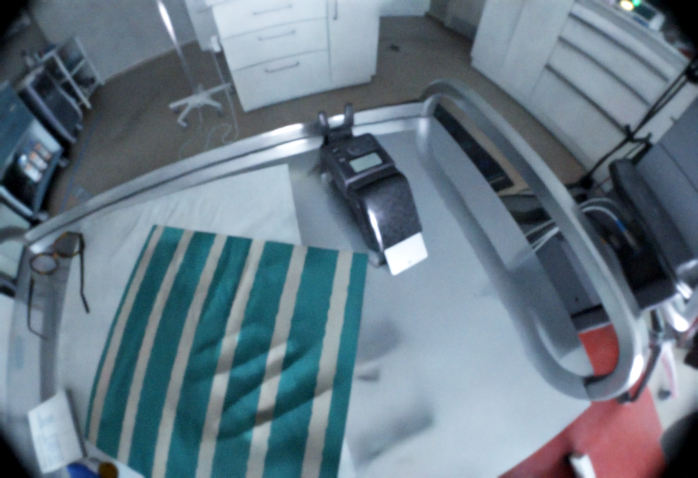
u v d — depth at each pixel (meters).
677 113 0.632
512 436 0.183
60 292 0.250
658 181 0.236
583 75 1.088
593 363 0.802
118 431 0.175
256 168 0.348
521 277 0.265
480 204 0.315
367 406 0.207
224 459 0.177
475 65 1.970
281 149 0.366
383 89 1.732
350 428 0.198
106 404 0.187
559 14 1.012
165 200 0.323
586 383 0.198
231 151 0.348
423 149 0.364
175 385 0.208
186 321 0.241
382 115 0.384
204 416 0.196
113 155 1.495
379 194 0.245
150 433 0.180
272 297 0.256
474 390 0.210
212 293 0.258
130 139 1.572
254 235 0.294
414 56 2.065
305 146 0.367
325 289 0.262
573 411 0.185
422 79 1.830
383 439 0.192
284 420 0.199
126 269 0.271
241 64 1.267
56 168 1.505
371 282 0.267
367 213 0.247
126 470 0.156
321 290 0.261
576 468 0.555
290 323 0.244
